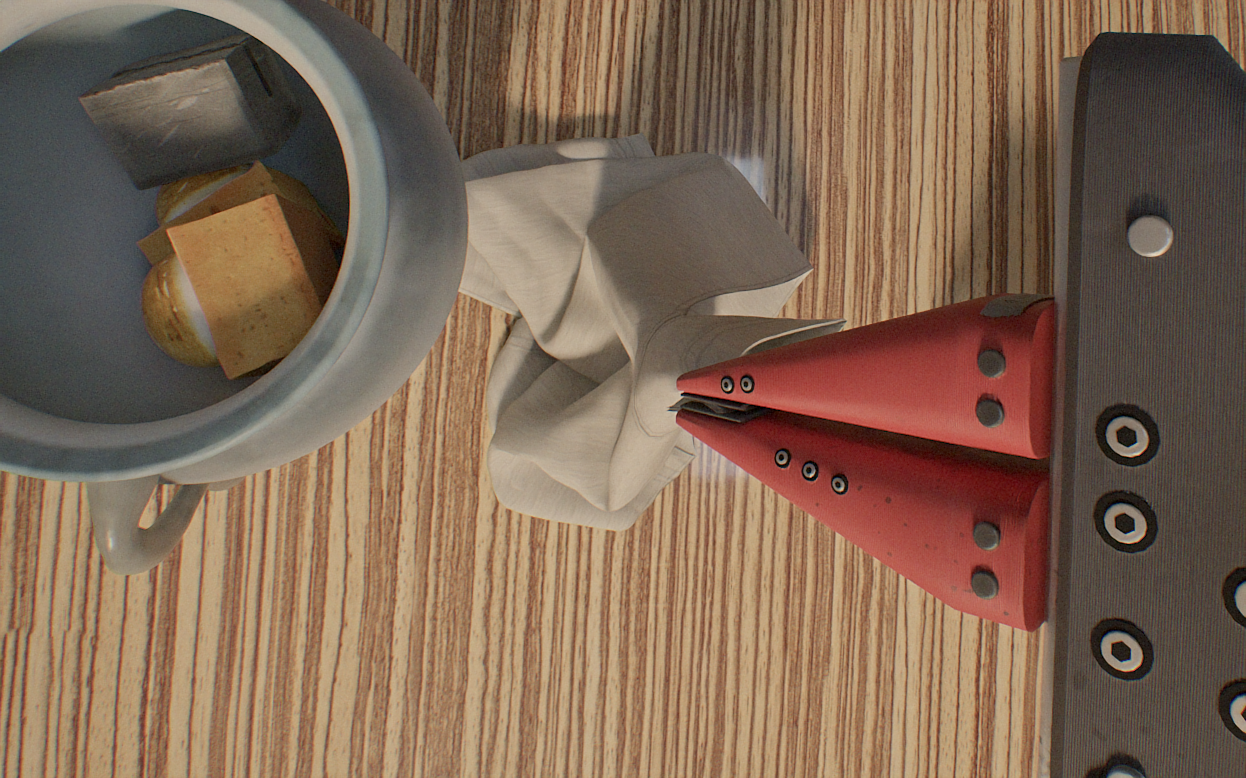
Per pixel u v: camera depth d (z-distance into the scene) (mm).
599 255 372
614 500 383
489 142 465
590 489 406
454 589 439
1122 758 108
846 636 484
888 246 513
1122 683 108
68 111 354
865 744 480
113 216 378
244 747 409
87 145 366
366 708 423
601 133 480
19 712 387
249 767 408
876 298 508
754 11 507
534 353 451
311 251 316
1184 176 106
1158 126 109
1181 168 106
